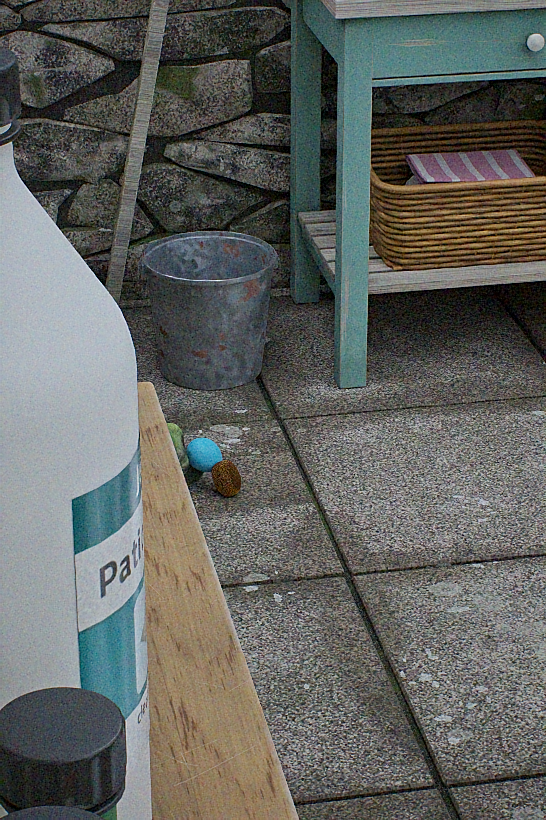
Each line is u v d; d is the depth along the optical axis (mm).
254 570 3488
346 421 4002
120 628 604
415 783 2947
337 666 3221
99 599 591
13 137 555
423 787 2948
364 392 4120
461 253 4113
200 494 3732
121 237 4315
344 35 3814
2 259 554
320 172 4403
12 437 553
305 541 3577
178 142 4432
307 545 3565
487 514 3665
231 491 3703
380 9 3785
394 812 2886
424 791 2929
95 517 579
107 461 577
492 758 3004
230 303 4032
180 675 752
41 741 510
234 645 771
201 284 3995
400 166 4556
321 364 4242
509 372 4206
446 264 4126
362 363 4116
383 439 3932
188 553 833
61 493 567
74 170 4408
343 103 3872
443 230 4079
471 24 3853
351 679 3188
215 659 762
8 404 550
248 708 733
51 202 4426
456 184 4023
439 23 3840
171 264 4221
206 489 3749
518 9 3839
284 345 4328
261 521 3641
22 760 505
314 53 4284
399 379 4176
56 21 4268
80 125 4376
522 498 3719
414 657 3246
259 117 4444
